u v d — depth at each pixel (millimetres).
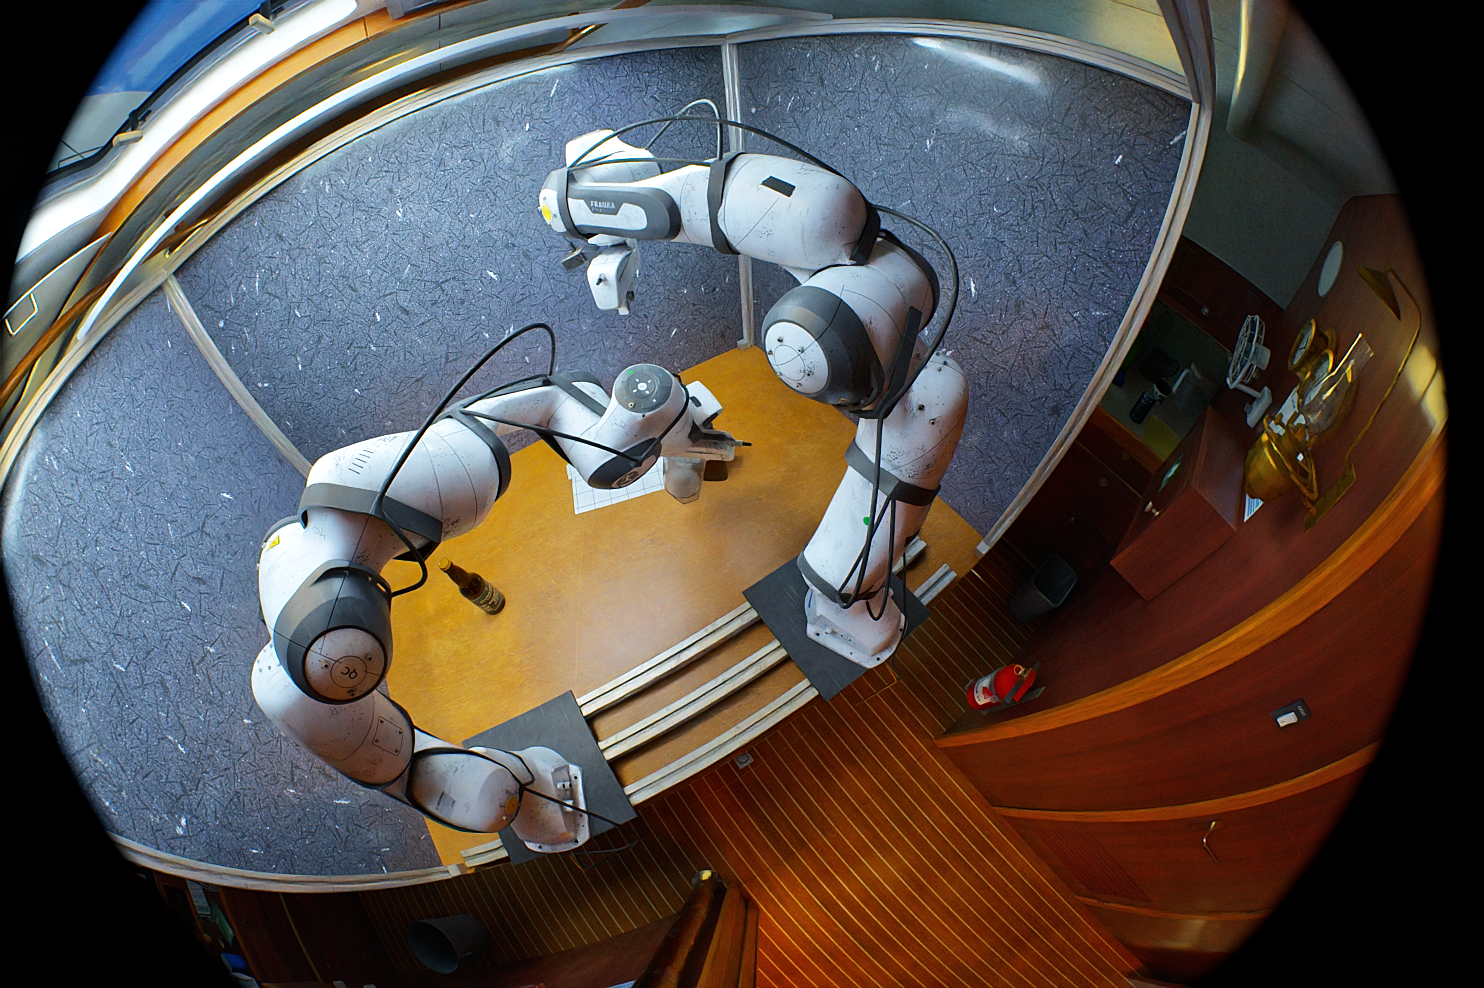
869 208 341
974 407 807
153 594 217
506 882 912
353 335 764
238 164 232
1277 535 254
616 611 909
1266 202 324
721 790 1205
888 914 791
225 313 502
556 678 806
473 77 559
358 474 259
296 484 776
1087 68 276
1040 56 321
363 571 242
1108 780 488
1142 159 294
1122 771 450
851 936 752
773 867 988
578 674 812
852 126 691
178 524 326
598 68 700
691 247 1165
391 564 1012
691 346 1409
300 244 562
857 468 433
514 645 858
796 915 845
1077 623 996
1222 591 346
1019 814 831
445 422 364
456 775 340
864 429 419
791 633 803
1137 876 342
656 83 789
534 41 988
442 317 888
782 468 1144
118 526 175
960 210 611
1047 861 739
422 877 394
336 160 512
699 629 870
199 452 431
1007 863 814
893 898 835
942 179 604
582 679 804
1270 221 343
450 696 766
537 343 1091
